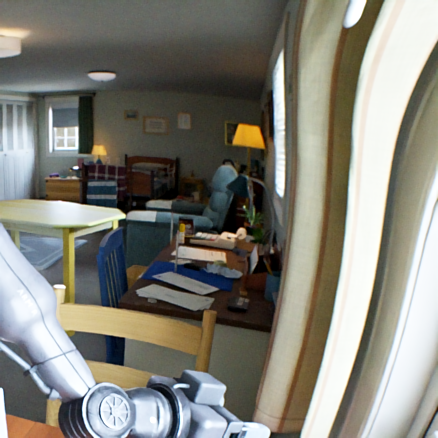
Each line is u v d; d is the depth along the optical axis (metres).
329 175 0.389
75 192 7.835
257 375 1.371
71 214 2.832
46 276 4.056
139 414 0.371
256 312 1.352
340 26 0.314
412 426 0.422
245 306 1.359
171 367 1.491
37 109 7.811
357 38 0.315
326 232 0.421
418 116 0.345
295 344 0.493
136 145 7.458
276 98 2.461
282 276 0.525
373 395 0.453
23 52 3.525
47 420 1.181
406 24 0.275
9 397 2.306
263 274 1.512
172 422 0.385
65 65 4.425
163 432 0.378
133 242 3.654
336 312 0.409
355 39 0.316
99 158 7.681
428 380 0.396
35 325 0.349
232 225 4.642
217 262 1.784
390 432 0.445
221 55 3.130
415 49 0.282
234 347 1.366
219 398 0.408
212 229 3.456
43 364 0.355
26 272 0.352
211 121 6.685
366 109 0.307
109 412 0.350
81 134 7.627
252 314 1.338
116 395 0.355
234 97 6.254
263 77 3.826
